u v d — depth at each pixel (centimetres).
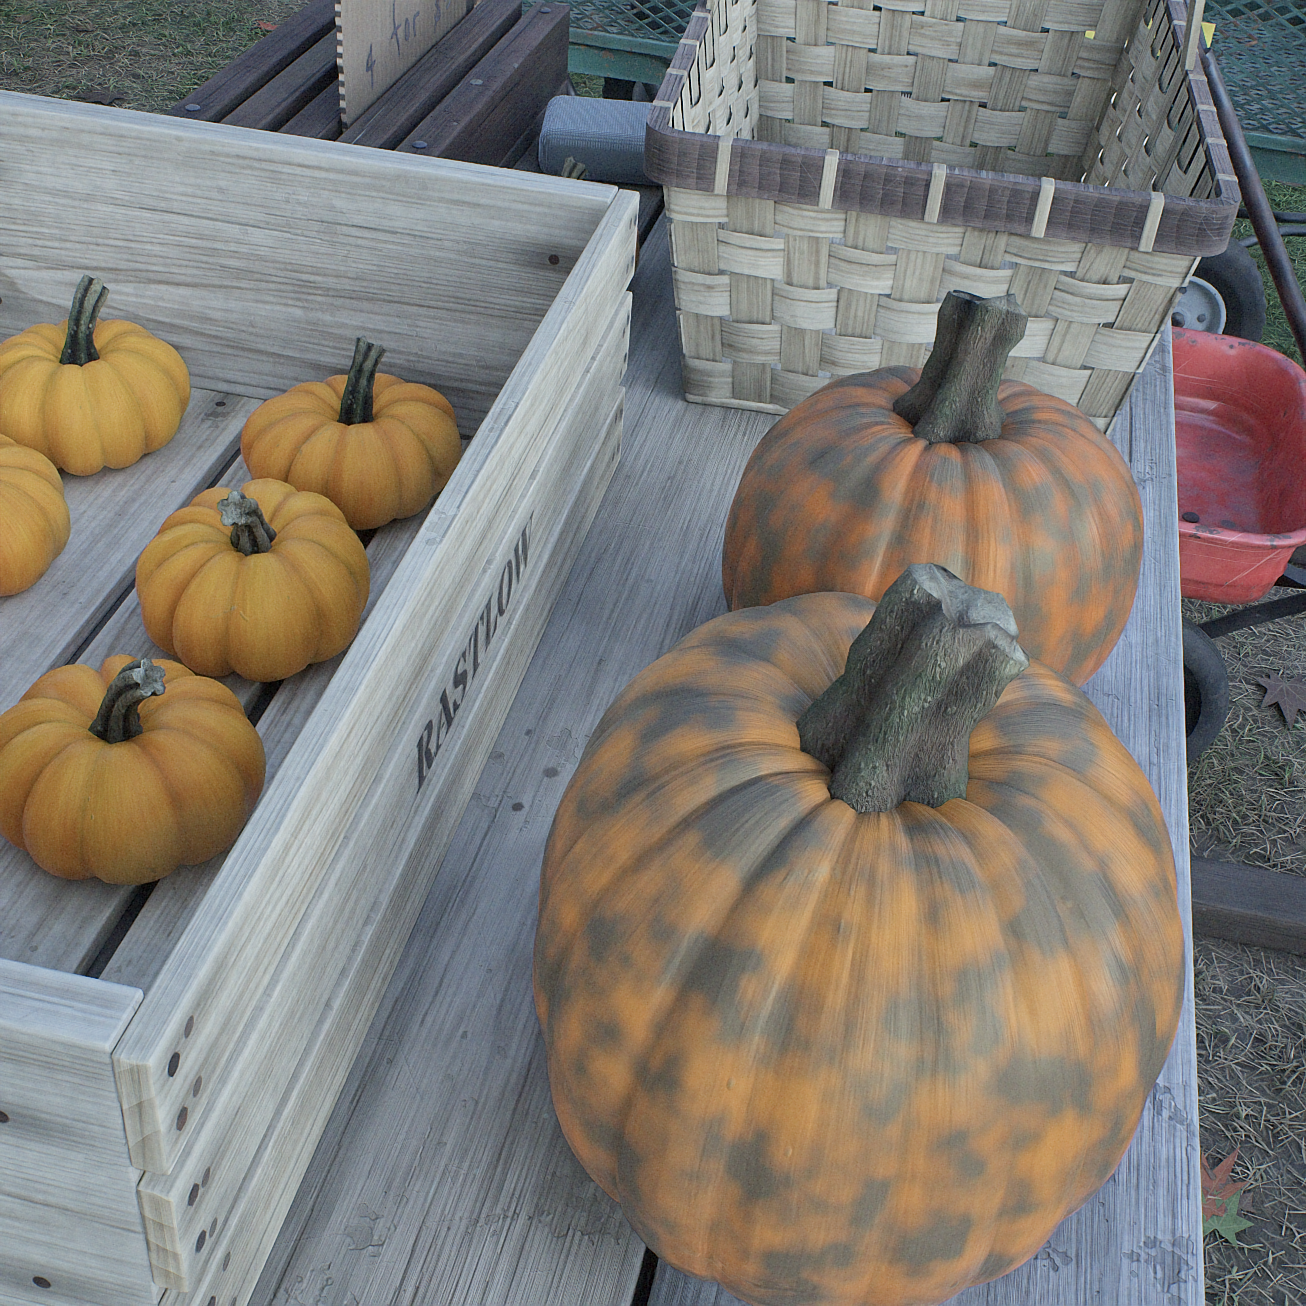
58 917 52.3
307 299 74.0
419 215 70.5
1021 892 38.1
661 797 39.7
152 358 71.5
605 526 73.2
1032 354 77.2
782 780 39.4
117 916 53.3
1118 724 65.2
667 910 38.2
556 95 109.8
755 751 39.9
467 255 71.2
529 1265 45.2
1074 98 102.6
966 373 56.7
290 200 71.3
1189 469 190.1
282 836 39.3
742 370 80.5
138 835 50.7
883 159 71.3
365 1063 50.0
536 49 102.9
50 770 51.0
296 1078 44.7
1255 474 189.5
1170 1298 45.9
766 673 42.0
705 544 72.7
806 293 76.7
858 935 37.0
